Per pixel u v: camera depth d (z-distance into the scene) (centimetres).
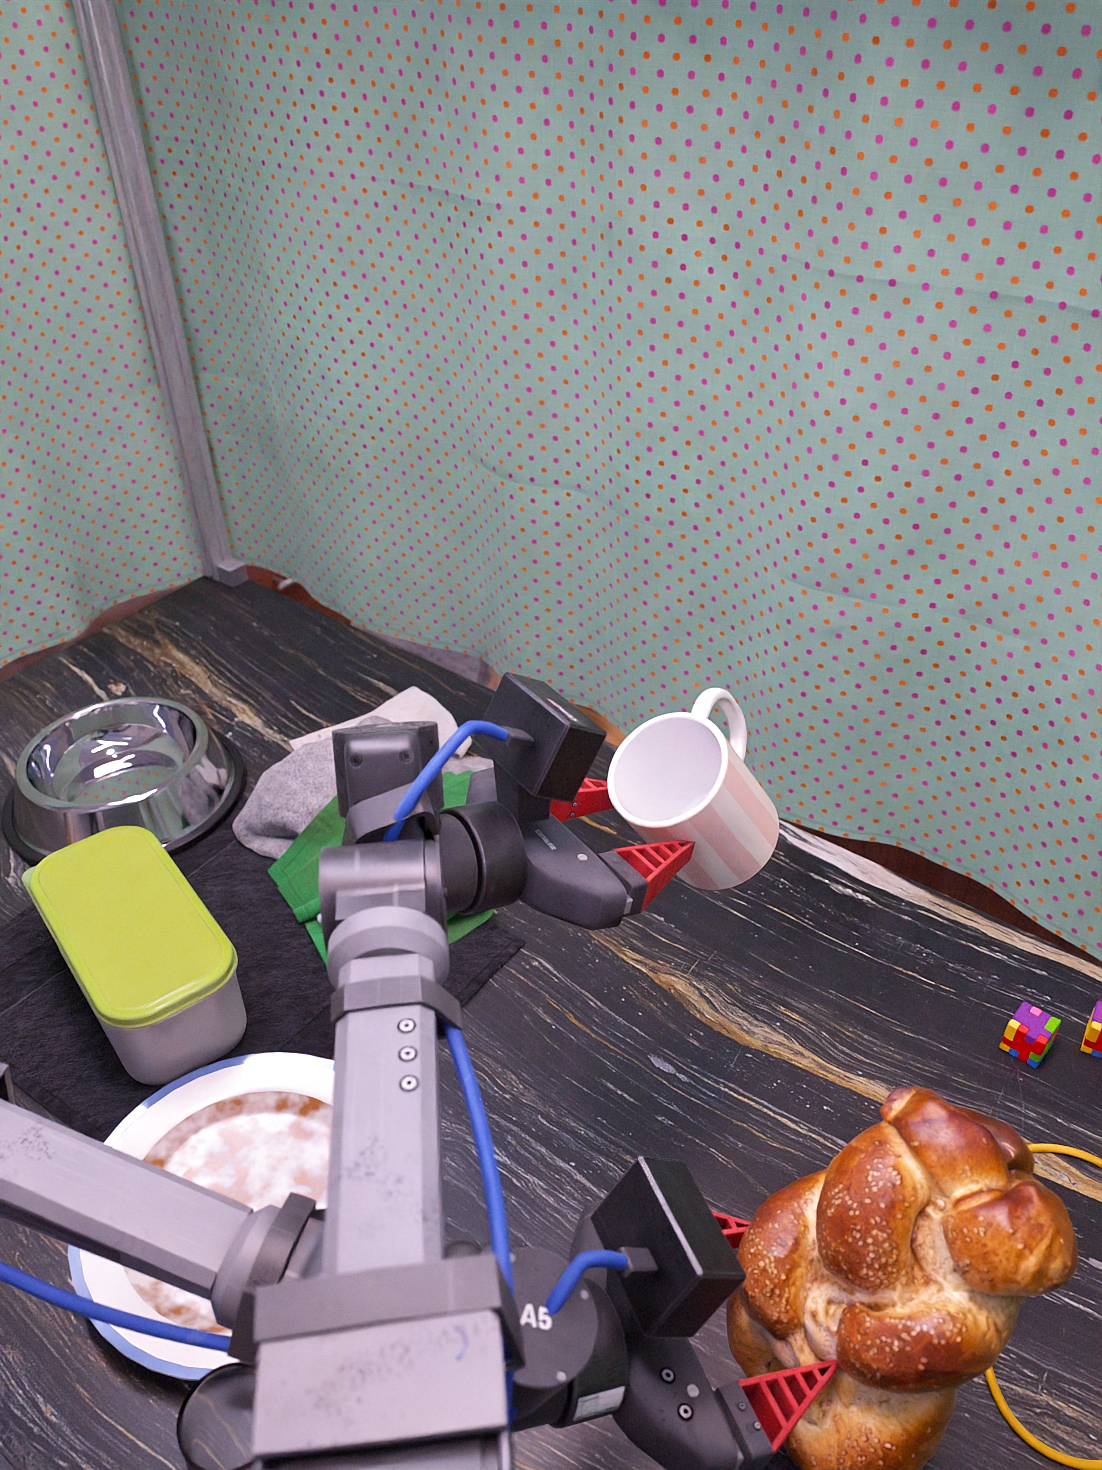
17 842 122.1
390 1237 43.2
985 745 107.9
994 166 82.5
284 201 125.2
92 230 136.1
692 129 95.1
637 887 68.8
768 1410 59.5
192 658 149.8
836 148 87.3
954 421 93.6
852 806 119.0
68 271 136.8
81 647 152.3
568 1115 96.8
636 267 103.4
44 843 120.2
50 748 128.8
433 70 107.1
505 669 142.7
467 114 106.4
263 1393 39.2
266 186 125.7
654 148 97.0
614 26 94.0
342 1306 41.0
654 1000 105.8
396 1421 38.5
